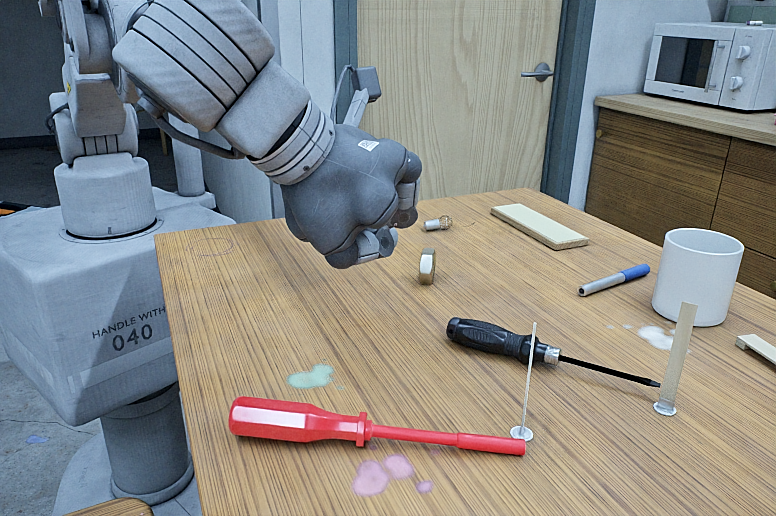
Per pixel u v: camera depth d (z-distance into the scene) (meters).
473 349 0.630
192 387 0.565
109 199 0.996
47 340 0.931
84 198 0.986
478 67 2.207
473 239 0.917
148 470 1.245
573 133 2.383
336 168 0.404
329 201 0.408
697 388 0.570
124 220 1.019
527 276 0.797
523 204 1.076
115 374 1.020
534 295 0.746
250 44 0.347
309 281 0.777
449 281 0.781
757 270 1.867
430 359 0.612
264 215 2.221
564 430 0.513
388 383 0.573
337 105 1.965
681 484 0.457
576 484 0.456
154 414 1.207
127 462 1.230
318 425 0.481
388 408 0.538
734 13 2.429
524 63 2.276
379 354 0.620
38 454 1.786
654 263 0.840
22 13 4.969
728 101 2.048
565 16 2.246
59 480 1.692
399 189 0.444
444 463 0.475
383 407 0.540
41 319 0.917
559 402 0.549
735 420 0.527
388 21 2.014
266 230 0.945
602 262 0.842
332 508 0.433
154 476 1.256
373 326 0.672
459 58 2.164
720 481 0.460
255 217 2.410
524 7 2.189
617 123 2.314
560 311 0.708
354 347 0.632
